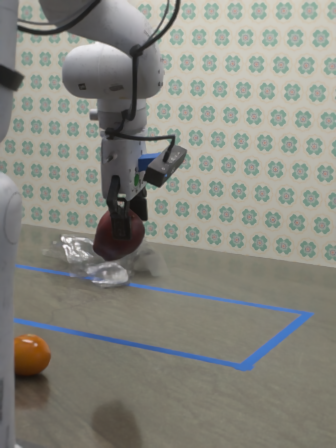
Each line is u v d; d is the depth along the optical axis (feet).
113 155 3.933
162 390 3.682
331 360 4.125
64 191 7.124
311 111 5.979
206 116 6.377
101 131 4.073
